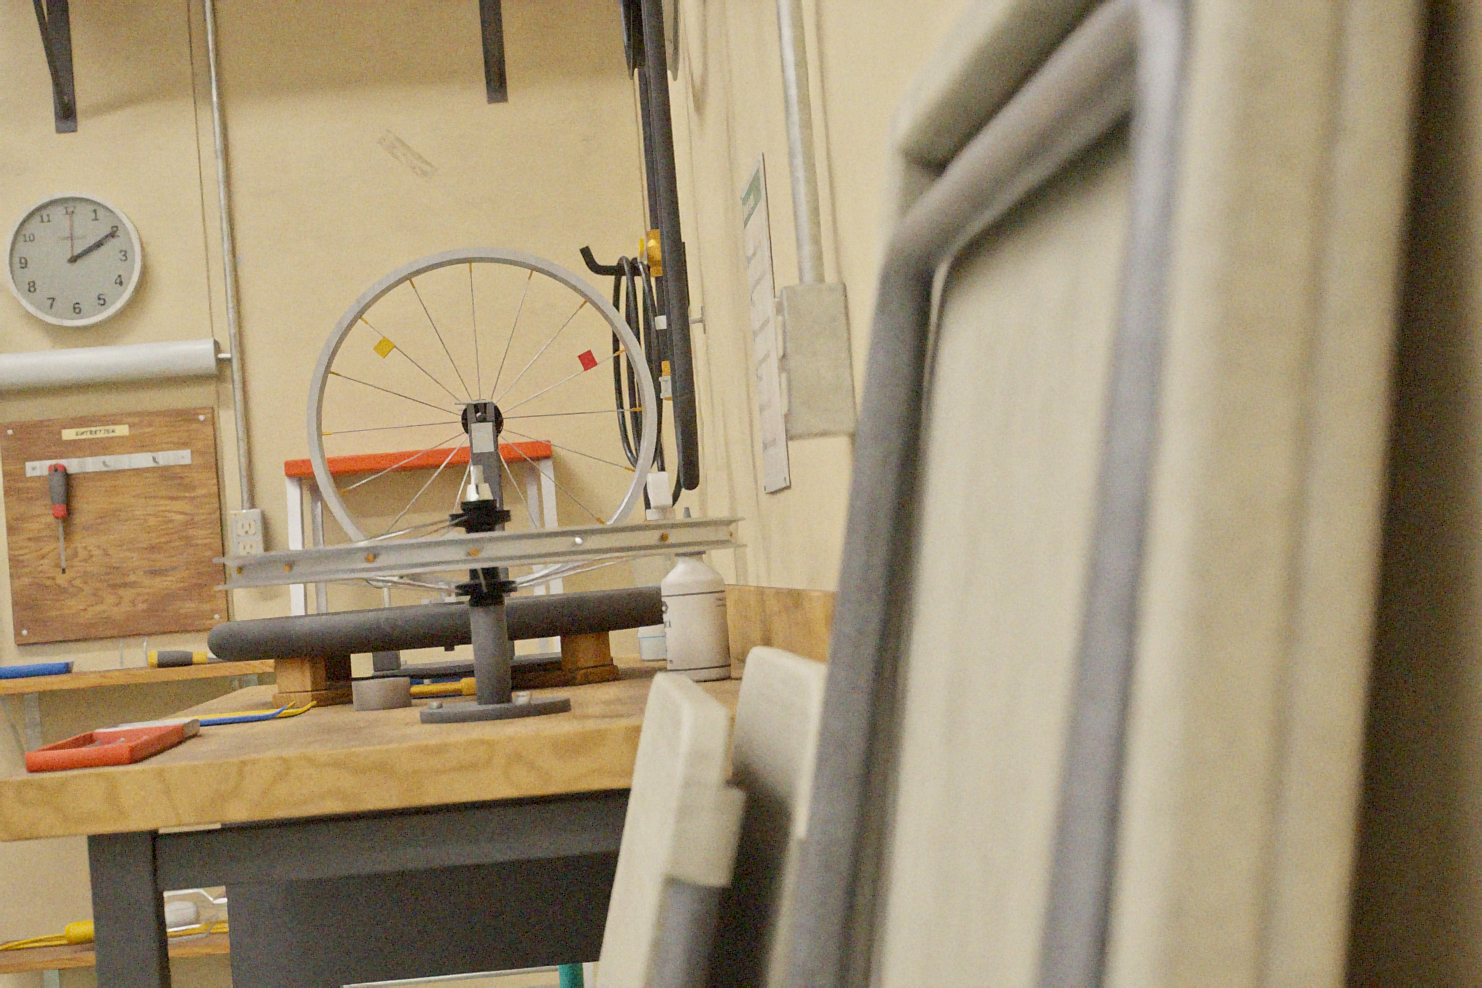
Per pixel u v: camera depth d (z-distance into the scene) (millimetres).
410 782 1749
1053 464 795
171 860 1793
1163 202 567
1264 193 527
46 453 4618
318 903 2590
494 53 4646
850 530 1075
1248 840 522
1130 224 574
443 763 1751
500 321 4701
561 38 4727
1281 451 526
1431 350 592
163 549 4626
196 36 4681
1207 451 525
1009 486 871
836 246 1750
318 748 1765
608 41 4733
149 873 1784
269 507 4660
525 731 1766
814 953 1063
